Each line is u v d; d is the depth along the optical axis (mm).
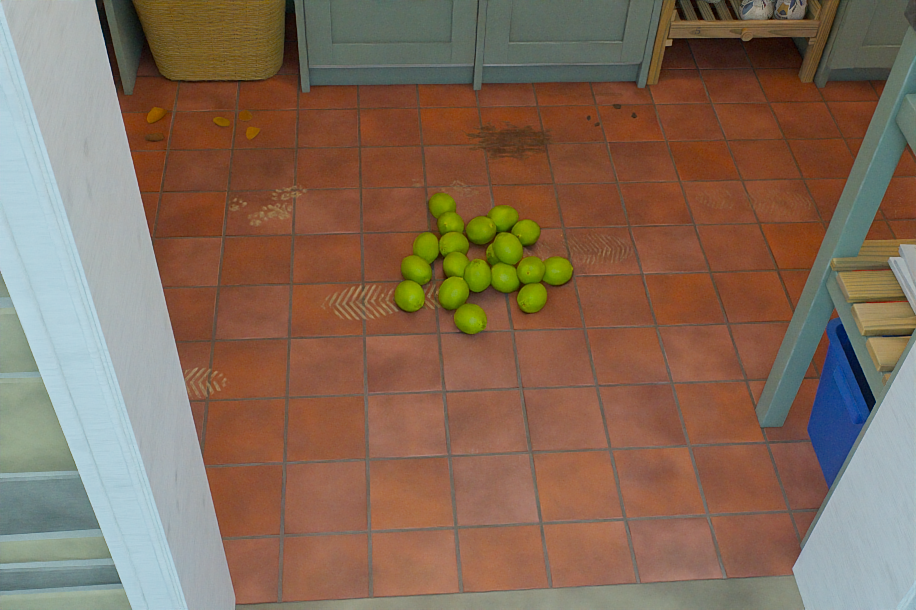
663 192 2522
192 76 2718
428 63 2694
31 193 824
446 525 1886
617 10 2634
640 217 2459
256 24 2602
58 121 829
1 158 797
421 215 2433
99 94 960
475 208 2457
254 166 2525
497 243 2237
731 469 1993
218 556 1596
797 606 1804
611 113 2724
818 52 2781
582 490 1948
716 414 2079
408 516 1895
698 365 2163
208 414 2029
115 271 1001
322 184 2492
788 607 1802
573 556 1855
